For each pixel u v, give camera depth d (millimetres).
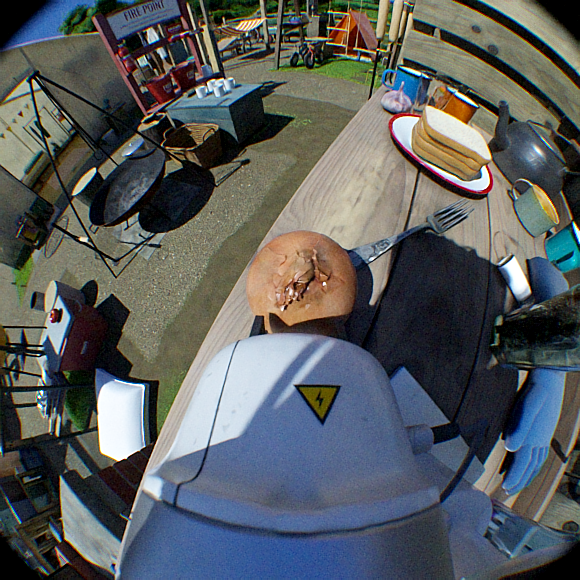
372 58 2297
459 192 205
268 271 107
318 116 1567
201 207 1278
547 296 131
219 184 1331
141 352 1020
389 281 181
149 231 1251
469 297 167
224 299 1091
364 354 63
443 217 187
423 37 166
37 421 796
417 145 205
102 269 1199
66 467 696
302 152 1393
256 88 1097
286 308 102
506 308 160
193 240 1206
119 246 1244
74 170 1804
